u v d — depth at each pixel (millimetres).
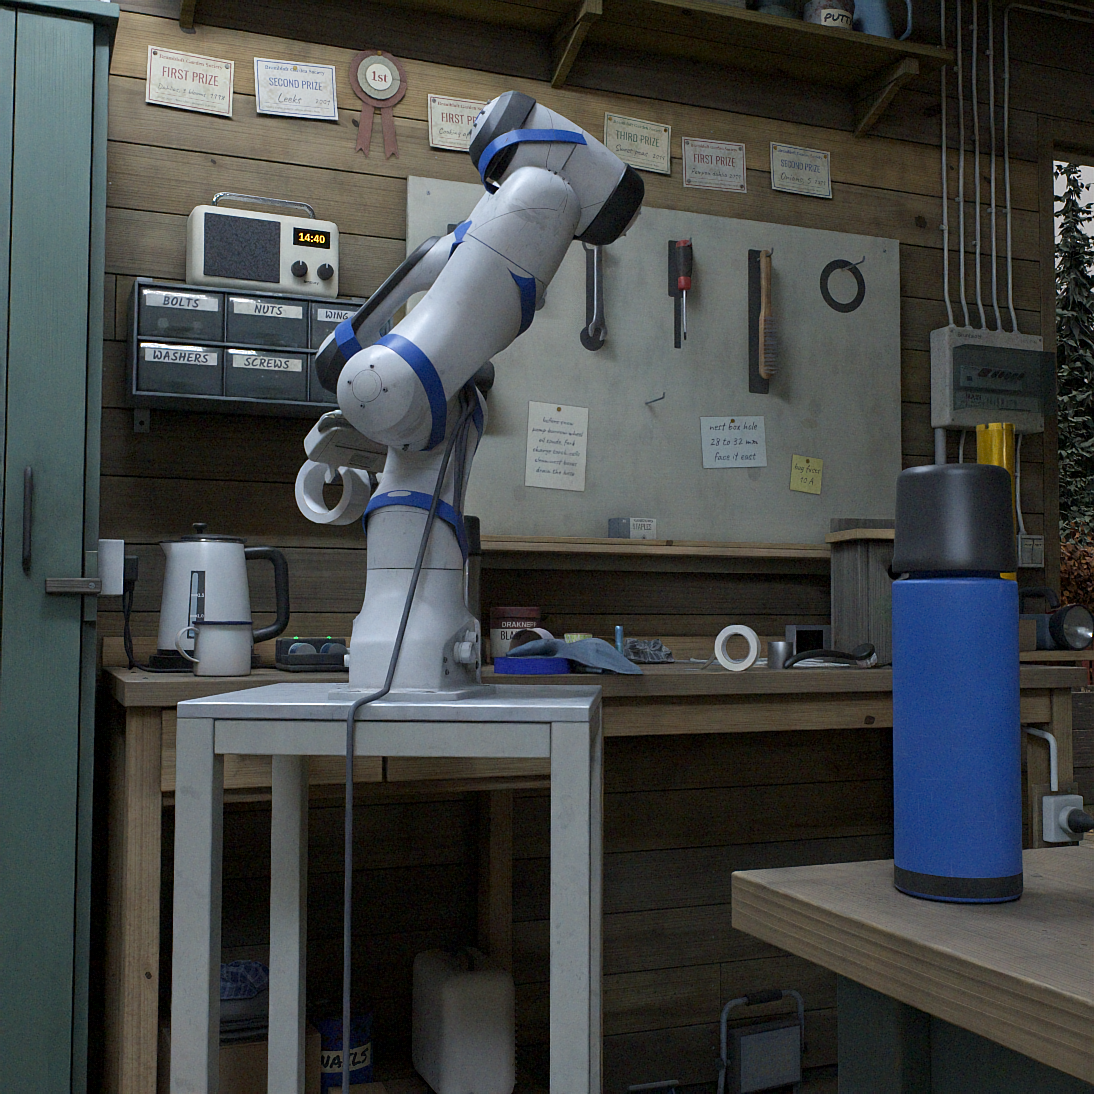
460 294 1447
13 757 1829
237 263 2261
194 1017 1310
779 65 2764
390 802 2433
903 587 813
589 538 2481
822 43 2657
